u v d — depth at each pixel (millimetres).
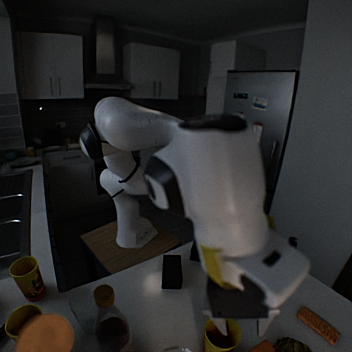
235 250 191
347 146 1193
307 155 1452
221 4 1706
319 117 1320
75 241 2018
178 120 392
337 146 1251
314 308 526
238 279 190
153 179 244
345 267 1721
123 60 2570
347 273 1645
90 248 932
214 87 2359
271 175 1780
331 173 1317
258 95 1734
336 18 1059
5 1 1246
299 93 1406
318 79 1262
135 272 668
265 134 1757
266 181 1782
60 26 2040
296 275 166
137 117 397
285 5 1525
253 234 190
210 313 270
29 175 1398
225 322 290
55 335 178
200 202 189
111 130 404
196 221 216
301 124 1447
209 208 185
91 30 2245
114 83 2244
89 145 535
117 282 623
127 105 413
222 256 198
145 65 2500
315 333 452
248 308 229
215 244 198
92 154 556
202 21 2207
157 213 2633
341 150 1232
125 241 950
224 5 1721
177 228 2347
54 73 2043
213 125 171
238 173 169
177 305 557
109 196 2567
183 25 2395
